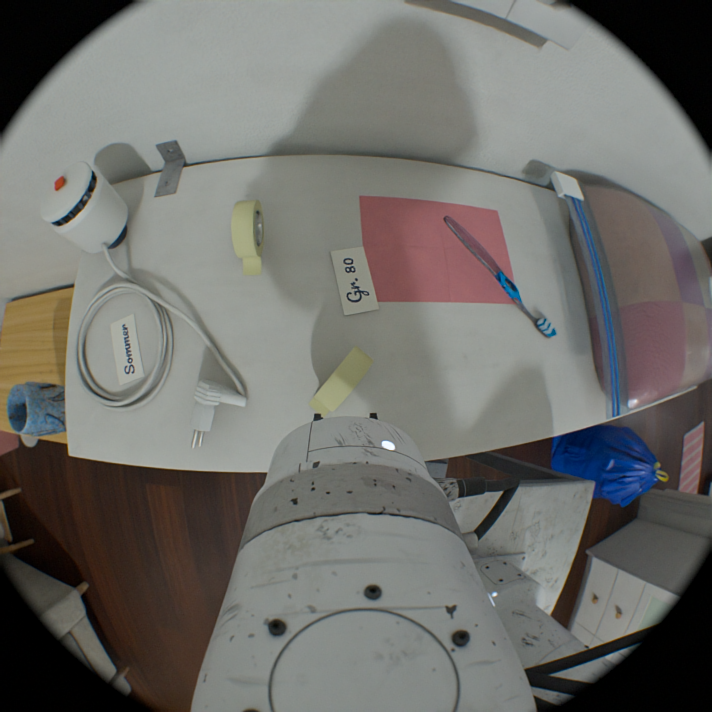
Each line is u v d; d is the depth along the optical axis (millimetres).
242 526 918
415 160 336
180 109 210
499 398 285
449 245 302
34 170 190
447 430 275
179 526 885
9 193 195
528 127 249
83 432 231
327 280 282
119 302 255
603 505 1083
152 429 243
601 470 807
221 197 283
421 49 170
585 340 310
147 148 250
